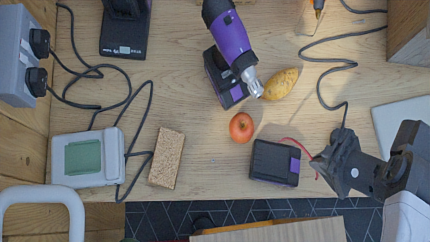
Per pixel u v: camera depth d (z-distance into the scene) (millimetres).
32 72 728
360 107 945
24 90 723
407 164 521
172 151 890
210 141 926
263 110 942
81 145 868
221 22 722
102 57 968
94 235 1308
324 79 959
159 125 933
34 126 860
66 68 889
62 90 950
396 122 930
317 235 885
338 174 632
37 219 870
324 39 974
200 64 966
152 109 941
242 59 710
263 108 943
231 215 1810
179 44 976
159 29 984
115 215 1614
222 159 917
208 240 881
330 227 888
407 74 963
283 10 997
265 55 972
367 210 1818
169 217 1806
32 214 845
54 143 871
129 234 1789
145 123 934
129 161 915
